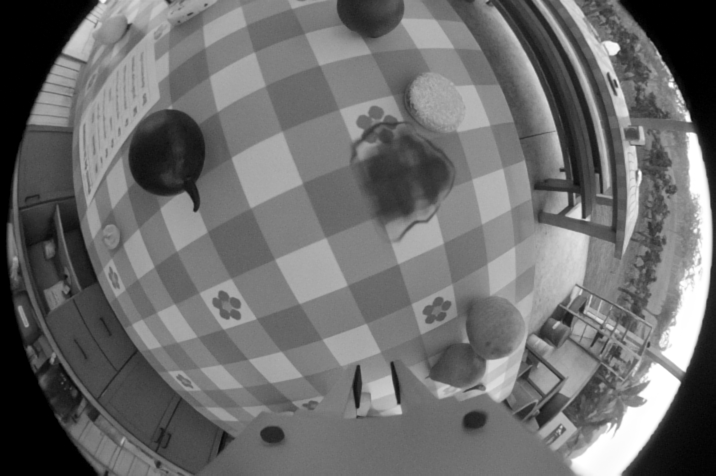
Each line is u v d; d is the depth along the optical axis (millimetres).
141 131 83
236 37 132
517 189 229
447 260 235
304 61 159
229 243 194
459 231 228
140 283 181
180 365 222
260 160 180
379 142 193
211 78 143
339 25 149
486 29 749
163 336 205
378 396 284
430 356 274
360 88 175
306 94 170
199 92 145
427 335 260
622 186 371
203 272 196
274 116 171
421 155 201
